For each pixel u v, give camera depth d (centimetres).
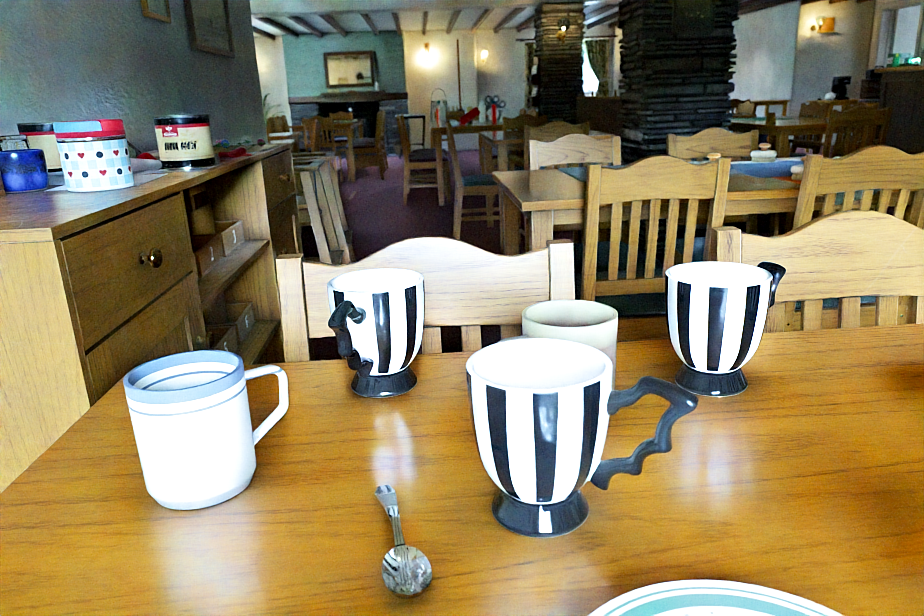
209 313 199.6
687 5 397.0
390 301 63.8
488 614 39.0
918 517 45.9
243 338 204.3
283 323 83.9
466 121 684.1
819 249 88.8
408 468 54.7
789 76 1110.0
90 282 98.9
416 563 42.6
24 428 97.0
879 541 43.7
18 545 47.1
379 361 66.0
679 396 41.1
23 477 55.9
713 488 50.2
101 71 209.8
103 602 41.3
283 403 55.3
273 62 1289.8
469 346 86.6
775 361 72.5
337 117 1098.7
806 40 1084.3
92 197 118.4
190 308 139.4
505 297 85.3
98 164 126.0
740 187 195.1
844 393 64.5
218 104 330.6
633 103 444.6
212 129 318.5
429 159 677.9
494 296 85.2
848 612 38.0
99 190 127.3
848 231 88.5
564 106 798.7
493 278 84.8
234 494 51.5
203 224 199.8
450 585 41.4
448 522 47.6
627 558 43.1
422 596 40.6
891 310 91.0
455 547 44.9
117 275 107.6
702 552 43.4
